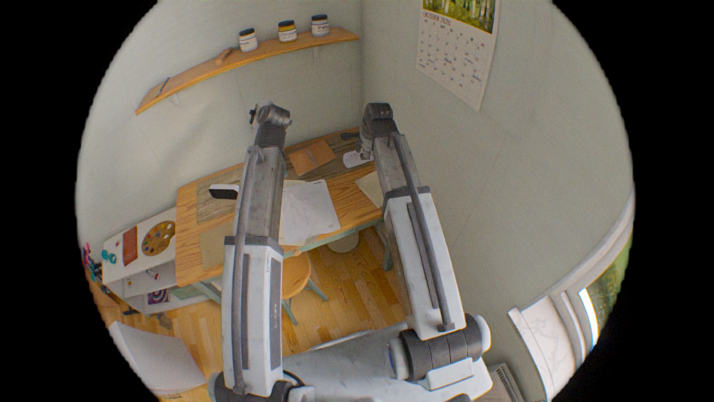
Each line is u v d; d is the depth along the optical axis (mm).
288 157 1257
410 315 407
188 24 641
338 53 1057
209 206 1072
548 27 272
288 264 1198
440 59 643
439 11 540
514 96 466
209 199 1099
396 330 528
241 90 995
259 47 812
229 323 343
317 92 1173
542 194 481
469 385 421
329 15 895
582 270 493
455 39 548
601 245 314
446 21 540
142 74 666
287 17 833
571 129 347
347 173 1176
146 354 680
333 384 449
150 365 637
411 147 1017
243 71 934
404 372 339
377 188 1107
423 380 345
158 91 689
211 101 960
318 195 1097
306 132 1321
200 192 1129
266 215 425
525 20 321
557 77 327
